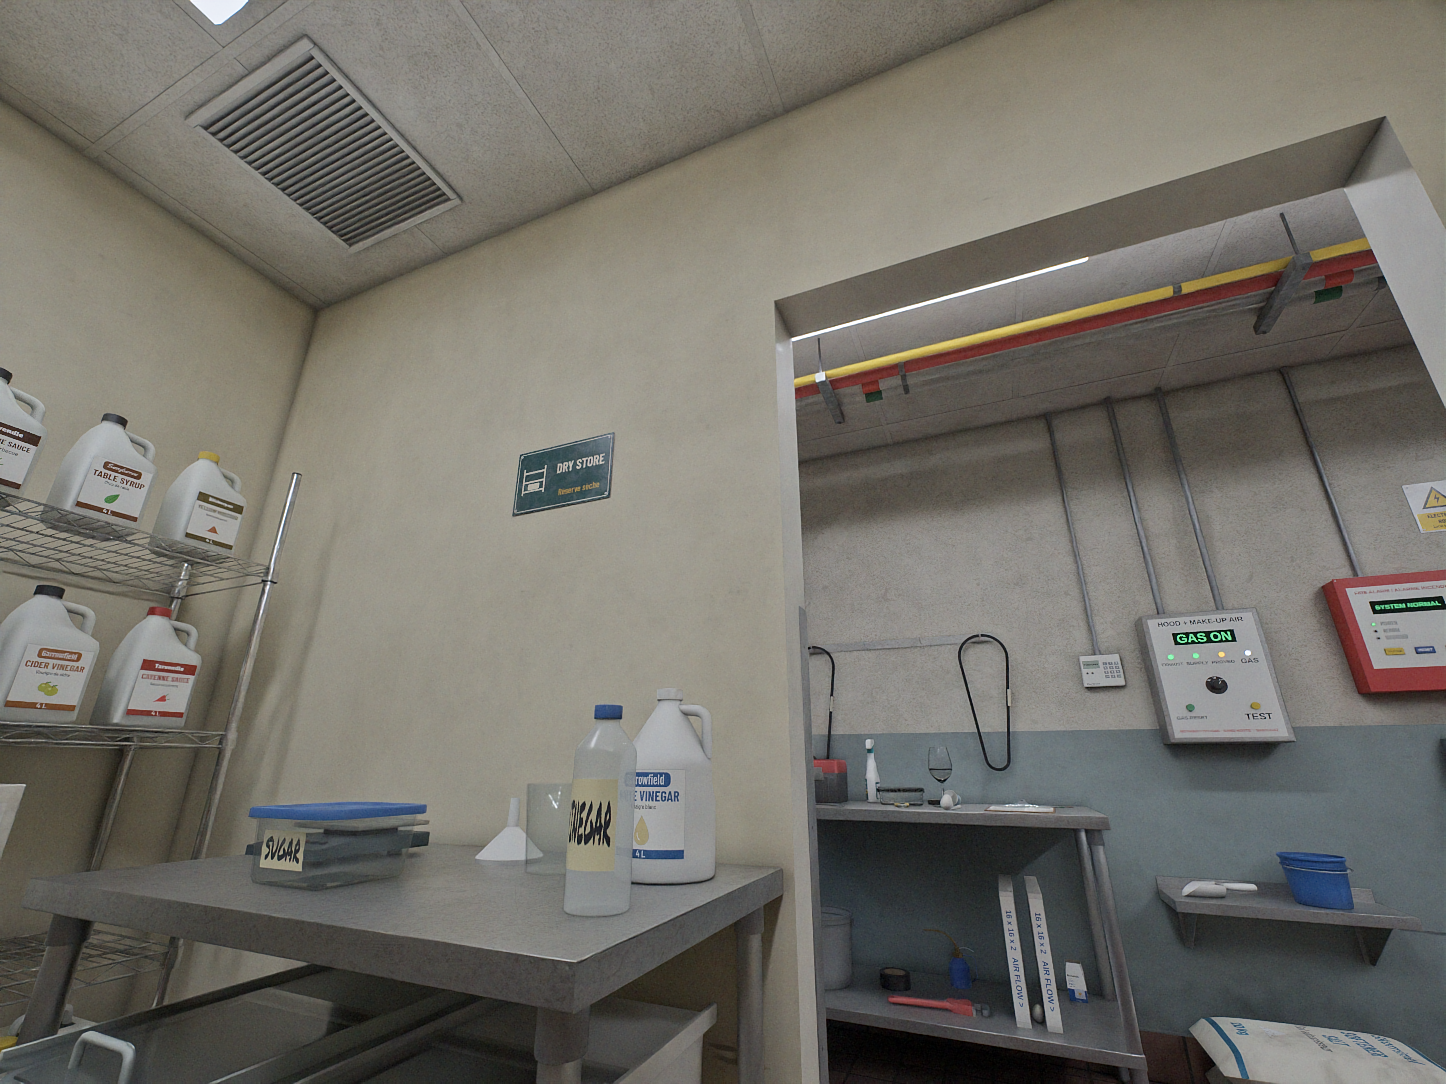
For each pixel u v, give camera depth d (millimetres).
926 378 2481
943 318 2398
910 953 2579
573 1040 560
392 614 1668
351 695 1635
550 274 1852
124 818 1662
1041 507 2918
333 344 2250
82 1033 878
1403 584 2237
